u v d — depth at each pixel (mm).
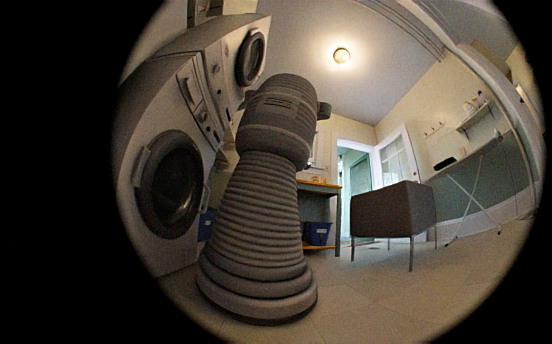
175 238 198
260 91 692
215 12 449
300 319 202
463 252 457
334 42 1715
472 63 800
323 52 1876
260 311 156
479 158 894
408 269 606
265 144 559
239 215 379
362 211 1178
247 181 472
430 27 1081
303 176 2174
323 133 2715
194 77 309
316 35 1615
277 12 1224
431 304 152
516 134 377
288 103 658
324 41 1705
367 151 3220
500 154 623
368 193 1209
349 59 1965
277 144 573
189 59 241
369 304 301
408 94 2366
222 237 310
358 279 609
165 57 189
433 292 226
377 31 1472
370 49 1762
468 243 553
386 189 1044
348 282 574
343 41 1691
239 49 580
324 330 148
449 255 547
